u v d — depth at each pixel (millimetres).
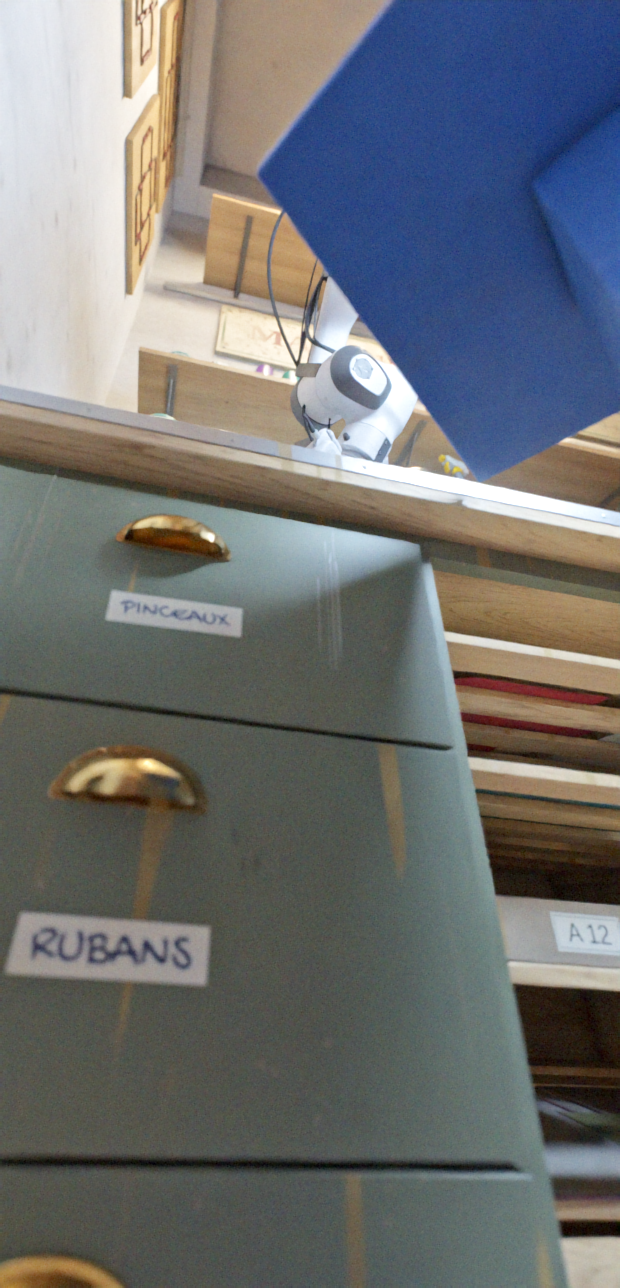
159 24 1457
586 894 921
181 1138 240
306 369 840
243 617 409
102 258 1232
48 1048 248
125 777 299
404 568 475
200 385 1410
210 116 2301
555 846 737
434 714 395
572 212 257
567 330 367
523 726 697
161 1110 244
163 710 358
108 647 371
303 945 293
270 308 1994
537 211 308
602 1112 561
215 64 2143
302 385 847
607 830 648
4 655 352
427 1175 251
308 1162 253
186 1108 246
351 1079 265
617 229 231
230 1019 268
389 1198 243
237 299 1978
